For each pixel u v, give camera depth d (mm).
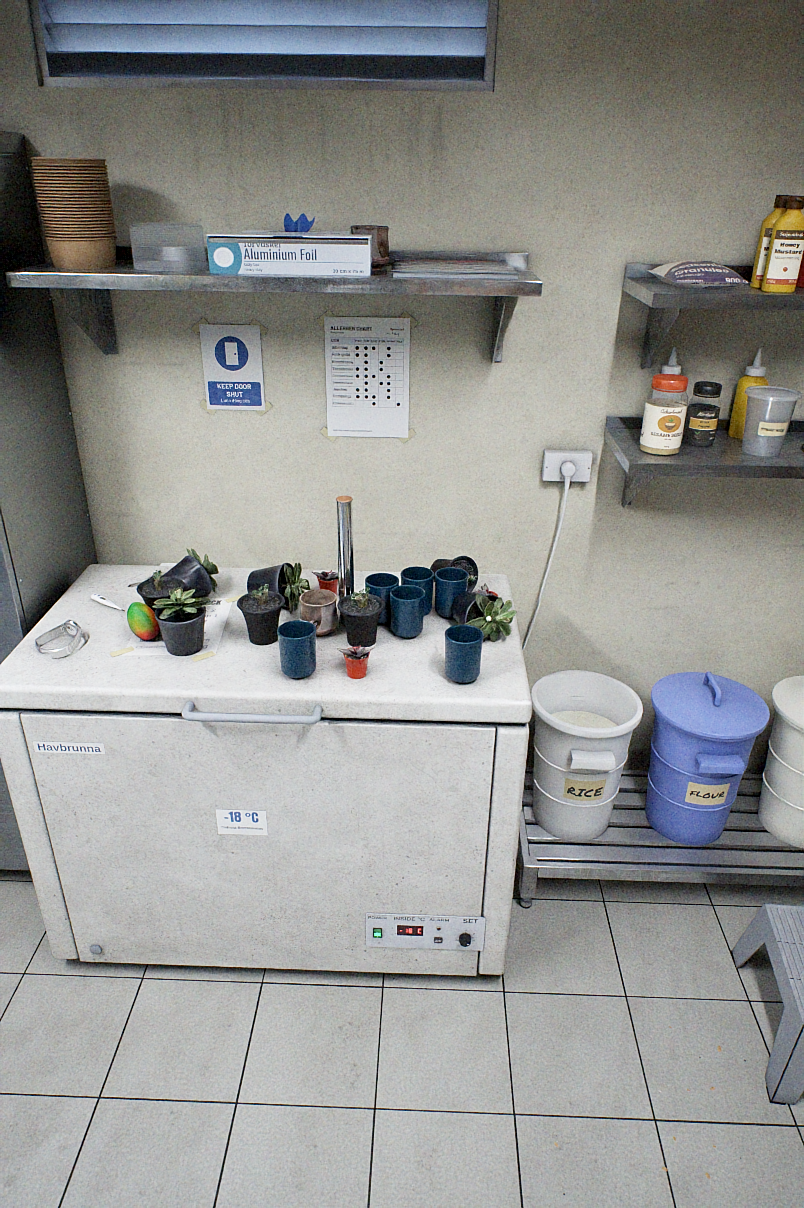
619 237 1912
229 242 1687
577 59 1756
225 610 1963
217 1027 1939
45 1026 1936
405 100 1801
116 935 1989
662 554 2273
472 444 2149
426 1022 1958
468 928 1934
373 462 2180
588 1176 1660
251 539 2294
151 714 1700
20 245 1850
